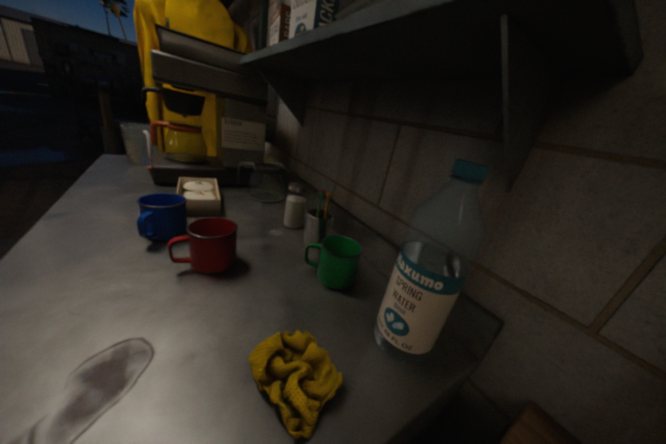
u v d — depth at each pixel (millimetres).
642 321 254
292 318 385
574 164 290
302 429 249
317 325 382
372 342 373
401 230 525
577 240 292
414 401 303
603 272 276
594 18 168
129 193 681
